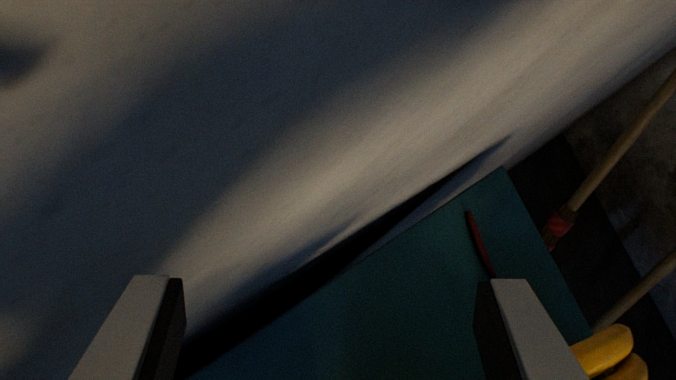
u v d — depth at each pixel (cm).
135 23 11.7
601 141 257.3
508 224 85.0
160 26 12.3
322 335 63.8
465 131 56.3
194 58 14.2
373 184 48.6
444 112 41.0
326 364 63.0
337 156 32.2
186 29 13.0
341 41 19.0
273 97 19.4
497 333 9.2
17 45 10.2
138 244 23.6
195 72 14.8
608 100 250.7
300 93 20.6
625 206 258.6
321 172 33.0
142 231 22.6
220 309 54.9
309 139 26.1
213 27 13.6
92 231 19.5
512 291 9.9
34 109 12.0
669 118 238.1
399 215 91.5
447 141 54.4
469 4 24.0
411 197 78.7
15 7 9.5
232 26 14.1
